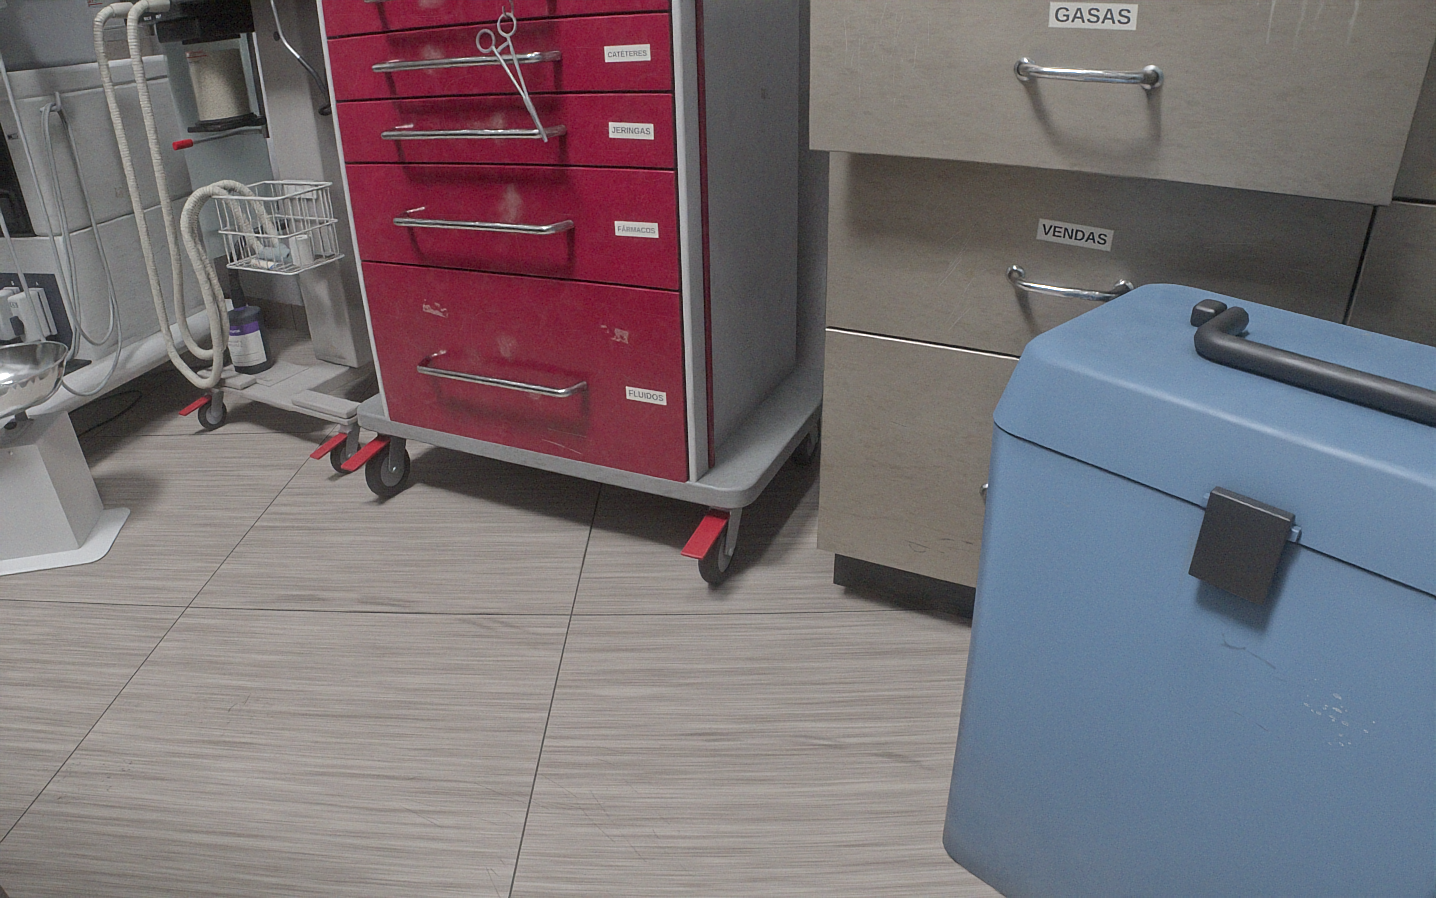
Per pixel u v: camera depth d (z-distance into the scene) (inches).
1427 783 17.75
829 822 34.61
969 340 37.03
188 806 35.13
